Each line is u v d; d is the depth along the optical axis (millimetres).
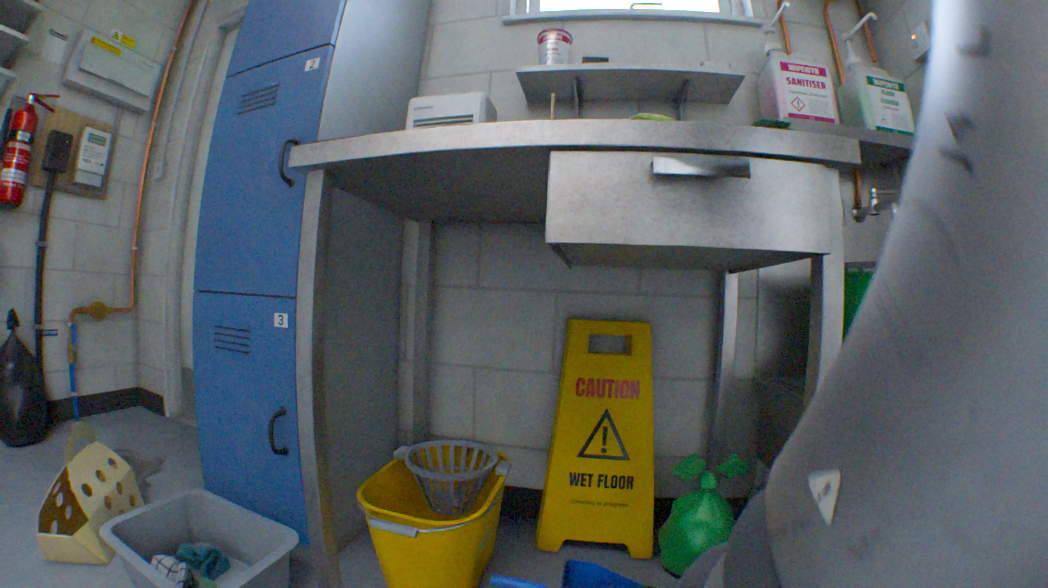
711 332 994
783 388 775
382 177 676
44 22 740
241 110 770
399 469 865
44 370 953
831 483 60
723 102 987
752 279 977
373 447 997
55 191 985
